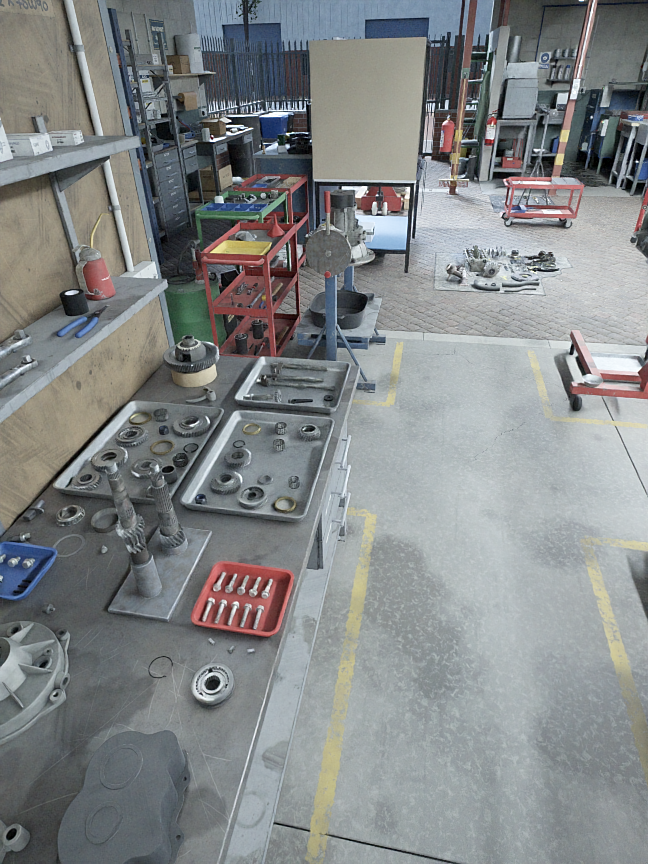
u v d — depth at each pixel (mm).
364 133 4504
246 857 1225
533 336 3913
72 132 1147
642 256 5423
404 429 2951
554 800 1463
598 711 1659
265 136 10367
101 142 1189
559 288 4714
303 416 1575
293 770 1537
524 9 9338
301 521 1255
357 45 4166
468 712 1664
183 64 6781
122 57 4493
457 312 4308
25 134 1051
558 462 2685
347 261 2823
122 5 5803
